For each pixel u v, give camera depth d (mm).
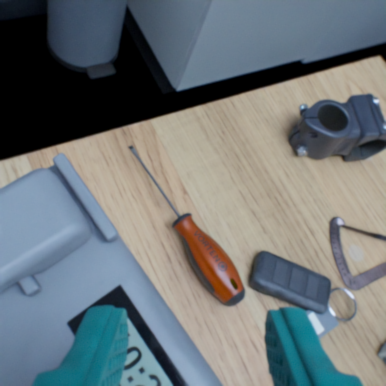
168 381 244
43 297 255
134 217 357
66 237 235
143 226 356
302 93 466
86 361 103
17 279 234
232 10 1272
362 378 351
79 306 254
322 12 1516
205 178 390
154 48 1557
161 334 252
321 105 407
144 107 1584
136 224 355
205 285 337
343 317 369
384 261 404
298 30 1546
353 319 370
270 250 377
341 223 405
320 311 353
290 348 109
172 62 1479
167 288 340
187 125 409
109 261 262
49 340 249
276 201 400
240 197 392
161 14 1444
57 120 1469
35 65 1537
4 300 253
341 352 355
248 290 356
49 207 238
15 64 1517
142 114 1569
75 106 1510
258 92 450
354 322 369
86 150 371
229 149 411
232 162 405
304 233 393
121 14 1440
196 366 250
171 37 1434
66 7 1350
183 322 332
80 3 1322
